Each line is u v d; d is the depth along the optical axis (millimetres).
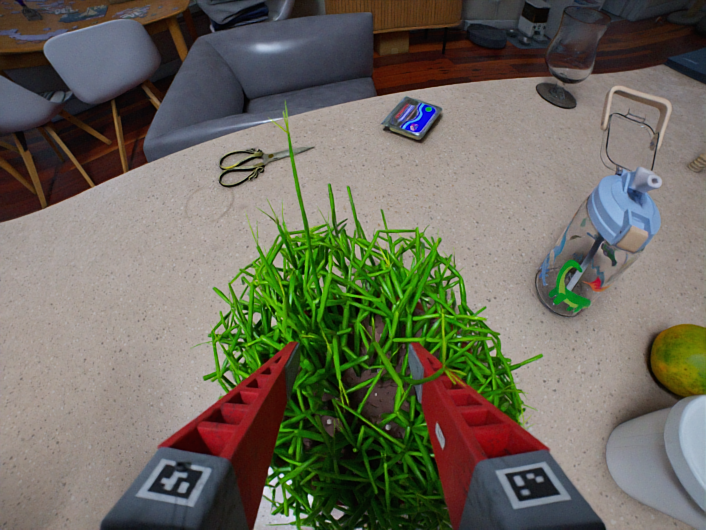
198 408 325
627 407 303
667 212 437
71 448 295
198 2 1500
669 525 251
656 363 300
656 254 399
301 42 1164
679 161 497
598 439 290
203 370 346
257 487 87
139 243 431
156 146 821
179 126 892
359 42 1229
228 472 67
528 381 330
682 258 394
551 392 322
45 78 1998
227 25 1638
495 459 70
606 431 293
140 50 1331
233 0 1501
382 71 2191
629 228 226
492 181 465
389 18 1962
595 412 305
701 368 266
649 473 224
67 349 353
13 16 1392
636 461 237
